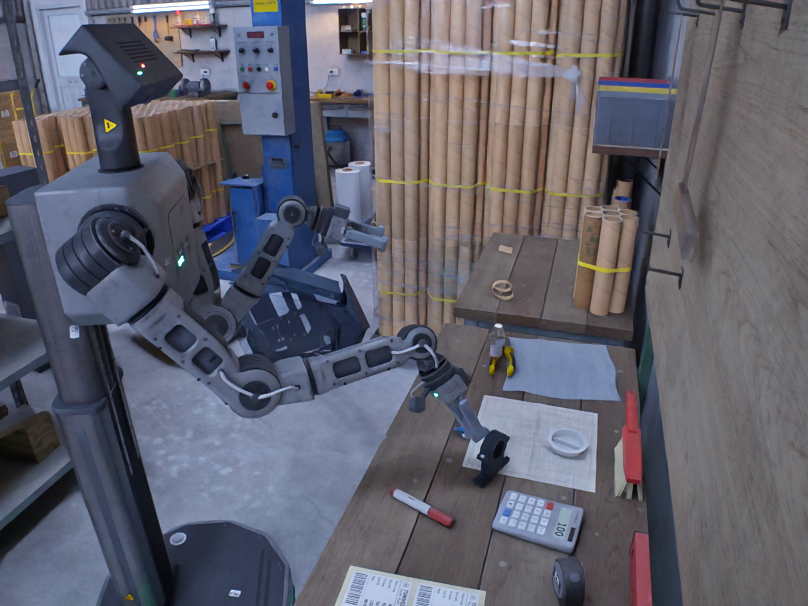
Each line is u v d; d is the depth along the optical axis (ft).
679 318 3.038
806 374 1.329
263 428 8.463
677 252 3.343
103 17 24.658
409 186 8.611
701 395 2.341
